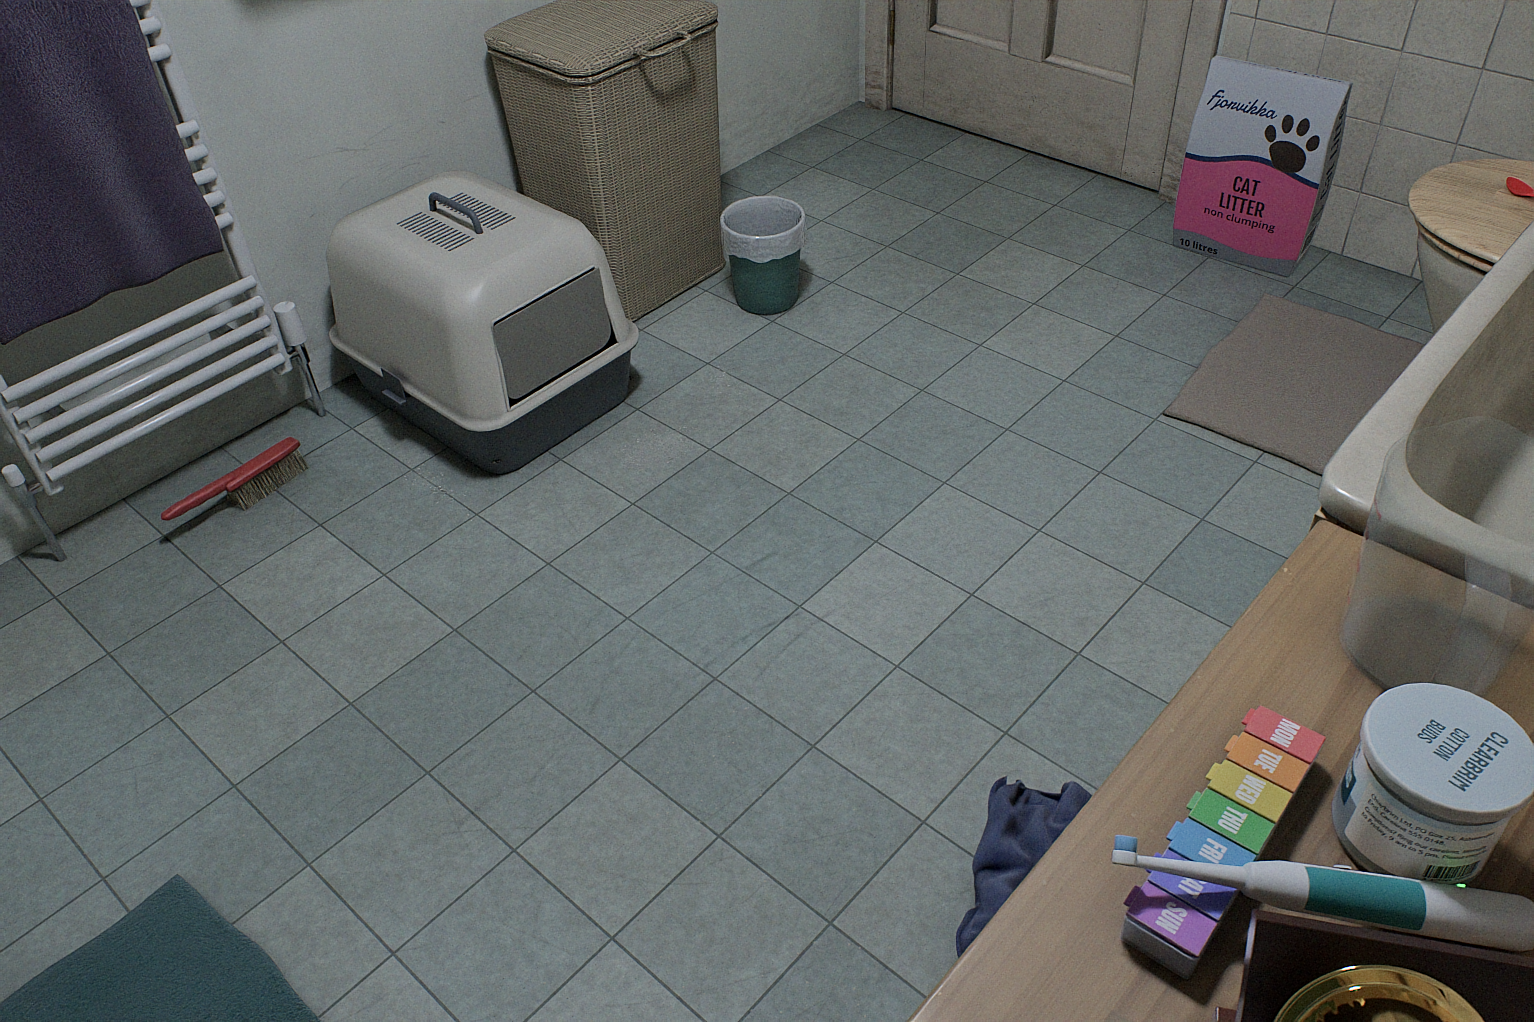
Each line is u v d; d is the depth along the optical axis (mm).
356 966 1577
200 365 2309
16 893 1681
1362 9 2448
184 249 2078
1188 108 2794
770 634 1973
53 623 2066
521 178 2593
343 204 2390
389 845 1710
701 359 2557
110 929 1622
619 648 1965
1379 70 2486
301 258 2372
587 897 1636
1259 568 2032
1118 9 2825
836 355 2545
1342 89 2434
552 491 2262
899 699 1861
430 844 1709
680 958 1565
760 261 2568
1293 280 2677
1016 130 3173
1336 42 2514
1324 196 2603
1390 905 654
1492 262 1898
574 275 2204
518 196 2330
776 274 2597
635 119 2410
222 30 2079
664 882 1647
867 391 2447
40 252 1901
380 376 2334
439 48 2403
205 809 1770
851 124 3361
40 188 1861
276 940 1610
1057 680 1875
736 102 3100
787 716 1847
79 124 1860
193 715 1902
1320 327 2525
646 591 2058
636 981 1545
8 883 1693
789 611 2008
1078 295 2672
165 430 2311
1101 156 3042
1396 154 2549
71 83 1836
